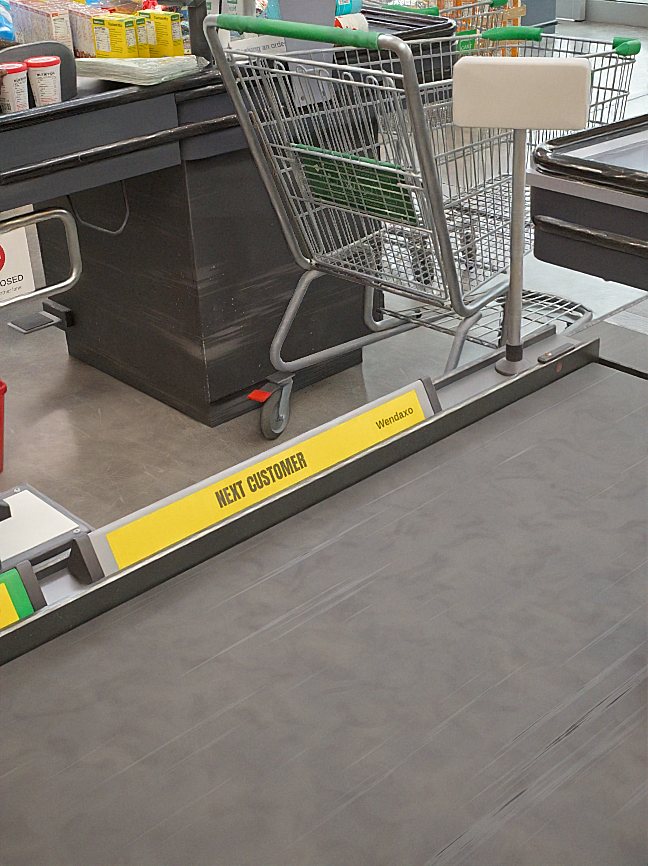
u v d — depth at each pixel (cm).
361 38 221.7
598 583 94.9
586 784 76.1
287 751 80.0
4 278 253.4
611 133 207.6
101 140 252.3
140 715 83.8
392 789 76.5
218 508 102.4
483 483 109.2
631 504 104.9
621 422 118.2
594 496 106.3
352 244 294.1
